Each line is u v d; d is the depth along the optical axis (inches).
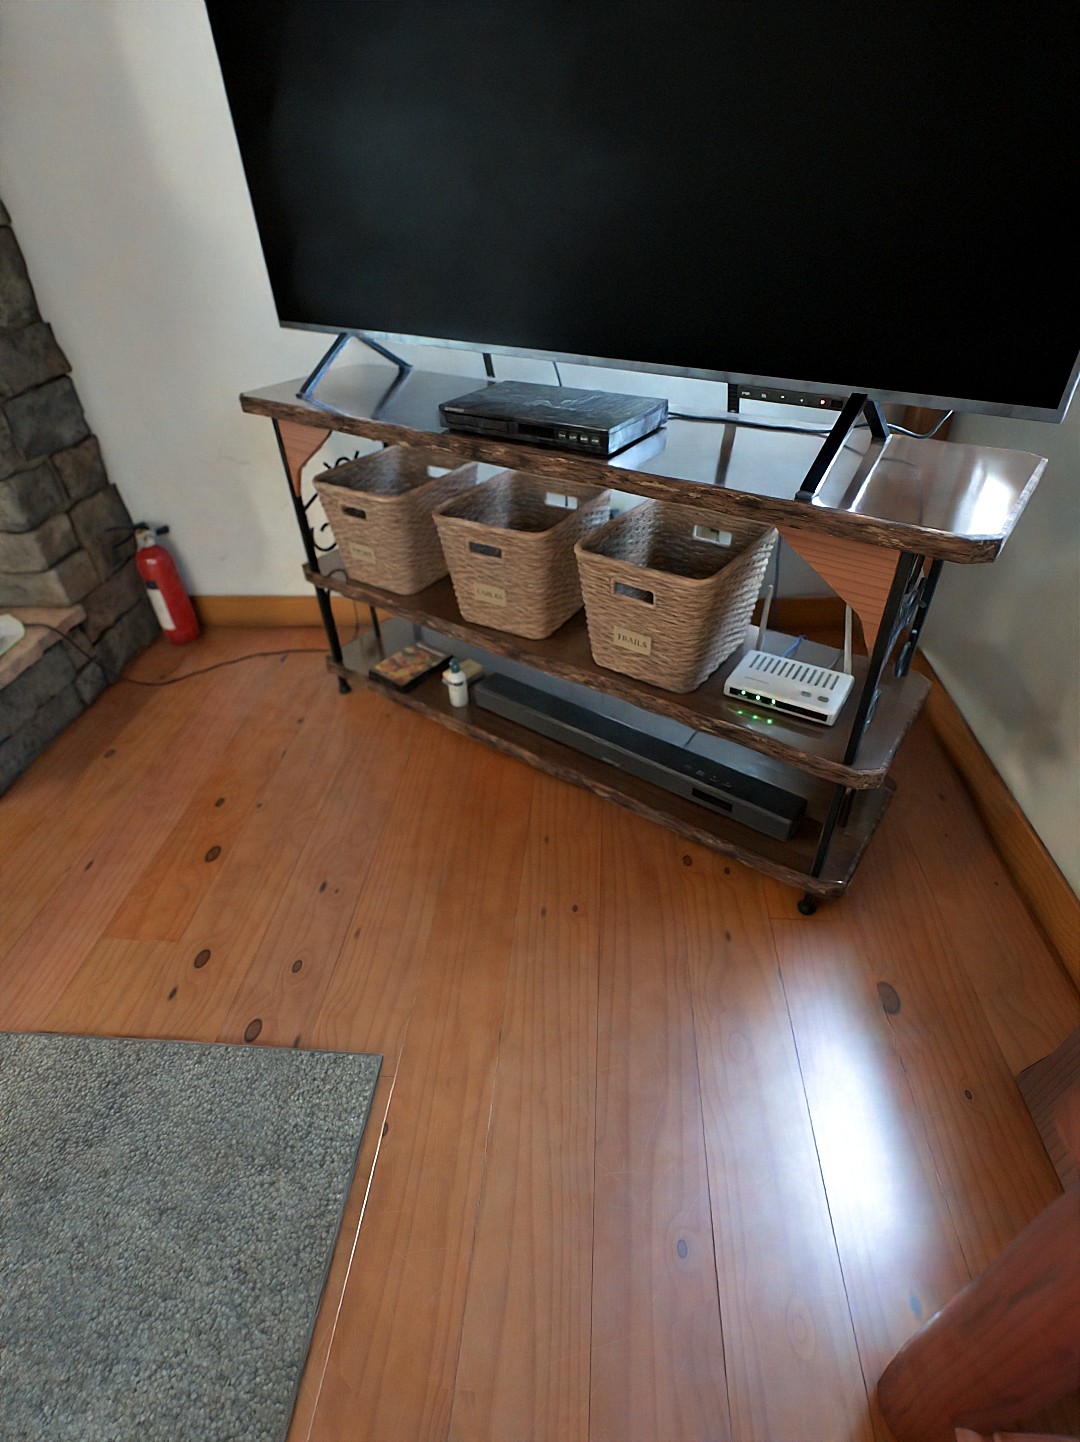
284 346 74.29
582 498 63.03
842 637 86.97
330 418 57.73
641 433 48.38
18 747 71.84
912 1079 45.23
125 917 57.82
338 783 69.62
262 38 53.37
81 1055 48.30
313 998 51.41
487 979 52.06
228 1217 40.37
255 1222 40.12
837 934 53.87
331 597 91.42
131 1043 48.84
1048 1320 21.42
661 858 60.46
